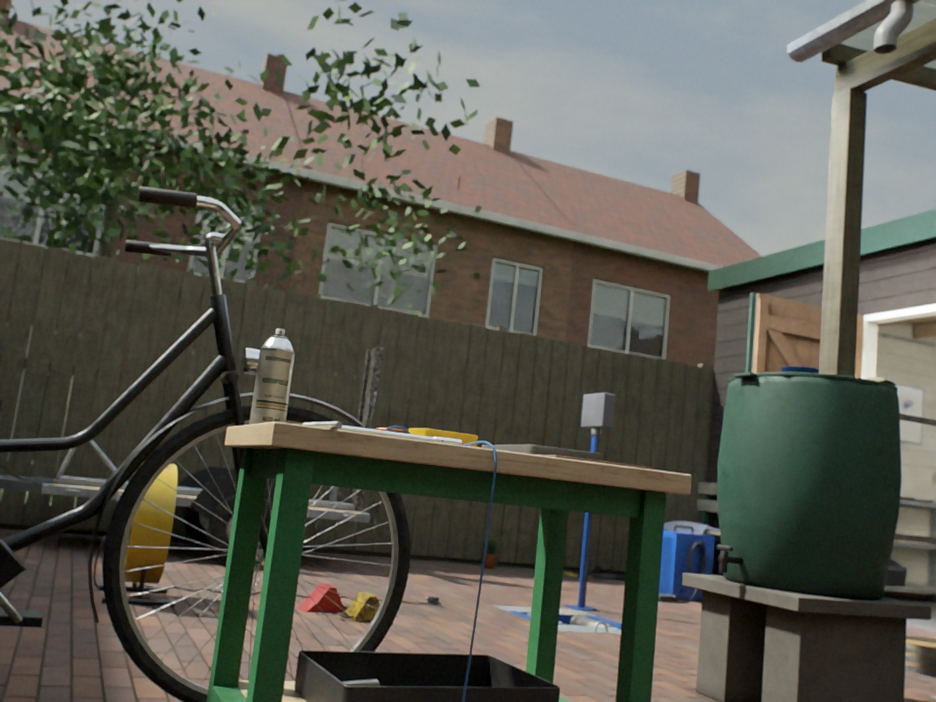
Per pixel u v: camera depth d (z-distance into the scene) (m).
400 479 1.466
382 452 1.414
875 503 2.628
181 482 6.036
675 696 2.794
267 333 6.469
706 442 7.849
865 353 6.429
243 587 1.676
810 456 2.636
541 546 1.946
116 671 2.344
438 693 1.497
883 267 6.401
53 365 5.907
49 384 5.887
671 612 5.093
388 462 1.461
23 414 5.811
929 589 7.979
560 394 7.338
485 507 6.989
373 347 6.764
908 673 3.782
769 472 2.683
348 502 5.969
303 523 1.386
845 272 3.370
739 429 2.806
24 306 5.874
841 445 2.629
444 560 6.837
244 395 2.100
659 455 7.648
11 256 5.875
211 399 6.274
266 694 1.340
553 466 1.528
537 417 7.239
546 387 7.297
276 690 1.346
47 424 5.859
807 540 2.615
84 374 5.975
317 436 1.377
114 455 5.996
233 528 1.699
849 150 3.438
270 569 1.361
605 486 1.612
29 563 4.226
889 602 2.654
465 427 6.988
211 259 2.115
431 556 6.780
